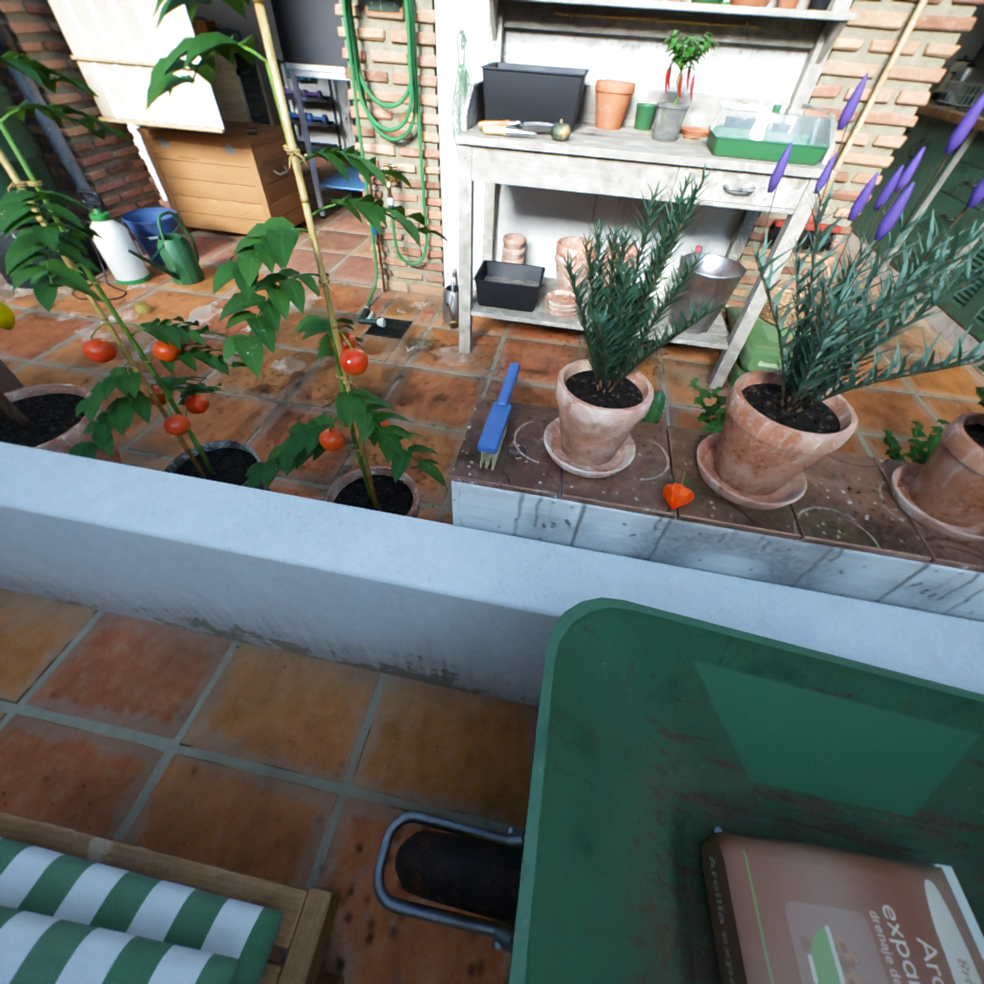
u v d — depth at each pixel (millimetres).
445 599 762
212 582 906
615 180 1590
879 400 2100
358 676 1122
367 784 967
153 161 2839
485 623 800
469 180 1672
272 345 672
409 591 766
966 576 703
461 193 1709
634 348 655
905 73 1664
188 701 1065
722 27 1640
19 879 576
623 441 756
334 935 807
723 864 565
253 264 657
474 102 1669
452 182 2206
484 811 944
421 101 2000
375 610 851
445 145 2100
